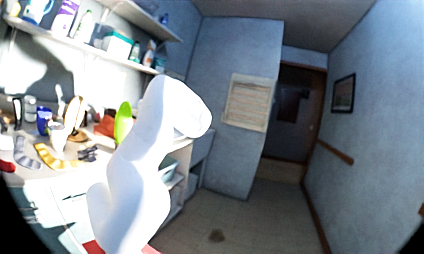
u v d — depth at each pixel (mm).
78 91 662
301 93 3417
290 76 3550
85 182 296
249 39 1837
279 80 3618
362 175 704
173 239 729
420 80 296
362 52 1089
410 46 376
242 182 1608
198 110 334
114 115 893
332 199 973
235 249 731
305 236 822
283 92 3520
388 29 614
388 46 644
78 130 508
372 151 696
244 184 1597
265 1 1451
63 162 248
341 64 1634
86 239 167
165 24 1278
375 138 708
